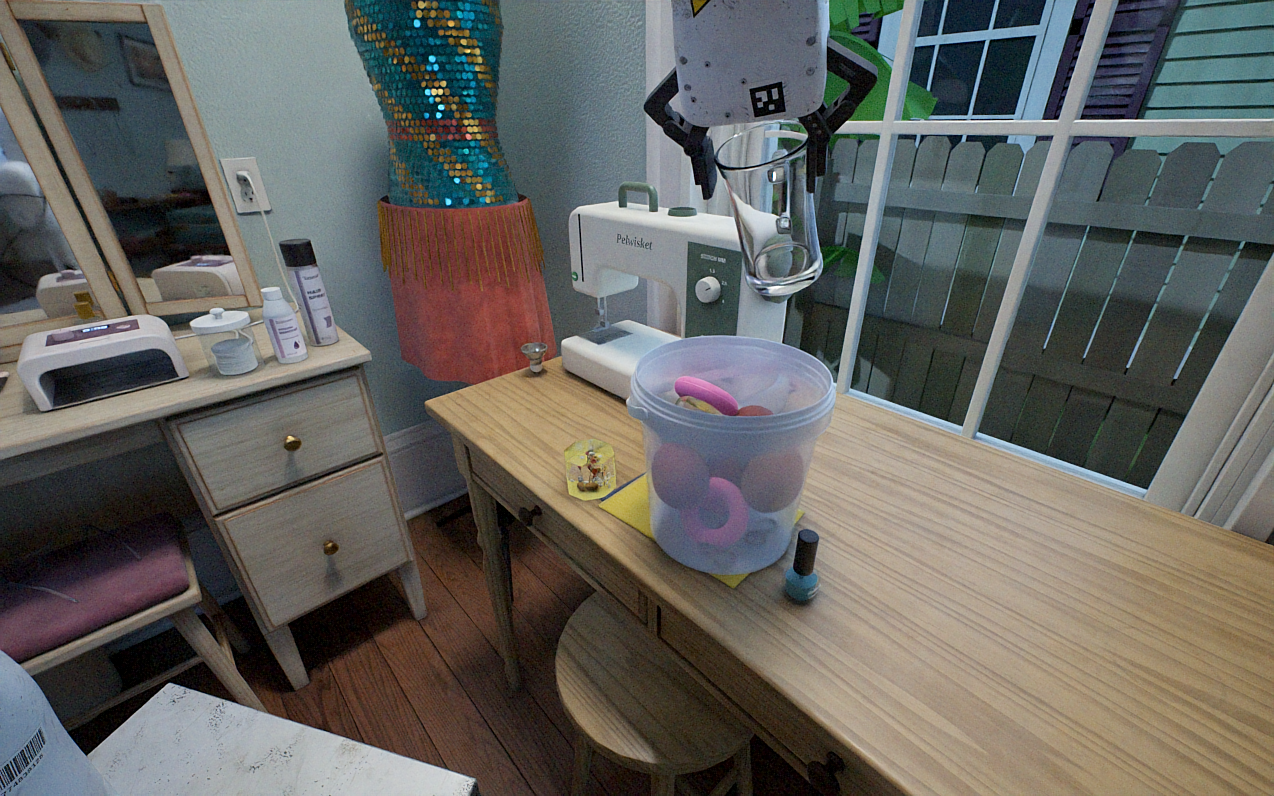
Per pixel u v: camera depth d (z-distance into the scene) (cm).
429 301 114.1
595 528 62.1
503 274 112.4
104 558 99.8
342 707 120.9
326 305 106.3
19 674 27.9
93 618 88.7
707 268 70.5
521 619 141.5
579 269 91.5
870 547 58.7
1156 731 41.0
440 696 122.8
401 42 94.6
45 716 29.1
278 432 100.9
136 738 51.8
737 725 69.9
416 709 120.2
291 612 114.5
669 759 66.3
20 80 97.1
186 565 102.8
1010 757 39.5
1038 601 52.0
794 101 37.1
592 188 130.0
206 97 114.1
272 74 120.0
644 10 102.4
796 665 46.3
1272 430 59.6
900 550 58.3
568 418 84.8
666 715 71.2
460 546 166.0
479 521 99.9
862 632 49.1
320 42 123.7
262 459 100.6
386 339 156.6
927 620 50.2
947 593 53.0
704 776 107.3
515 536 169.5
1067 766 38.9
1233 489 63.5
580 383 95.9
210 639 103.8
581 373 95.2
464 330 114.5
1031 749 39.9
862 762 39.9
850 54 35.8
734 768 91.5
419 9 90.9
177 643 136.4
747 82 36.6
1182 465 70.6
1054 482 68.5
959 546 58.7
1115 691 43.8
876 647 47.7
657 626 62.4
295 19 119.5
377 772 48.8
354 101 131.9
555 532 74.5
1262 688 43.9
